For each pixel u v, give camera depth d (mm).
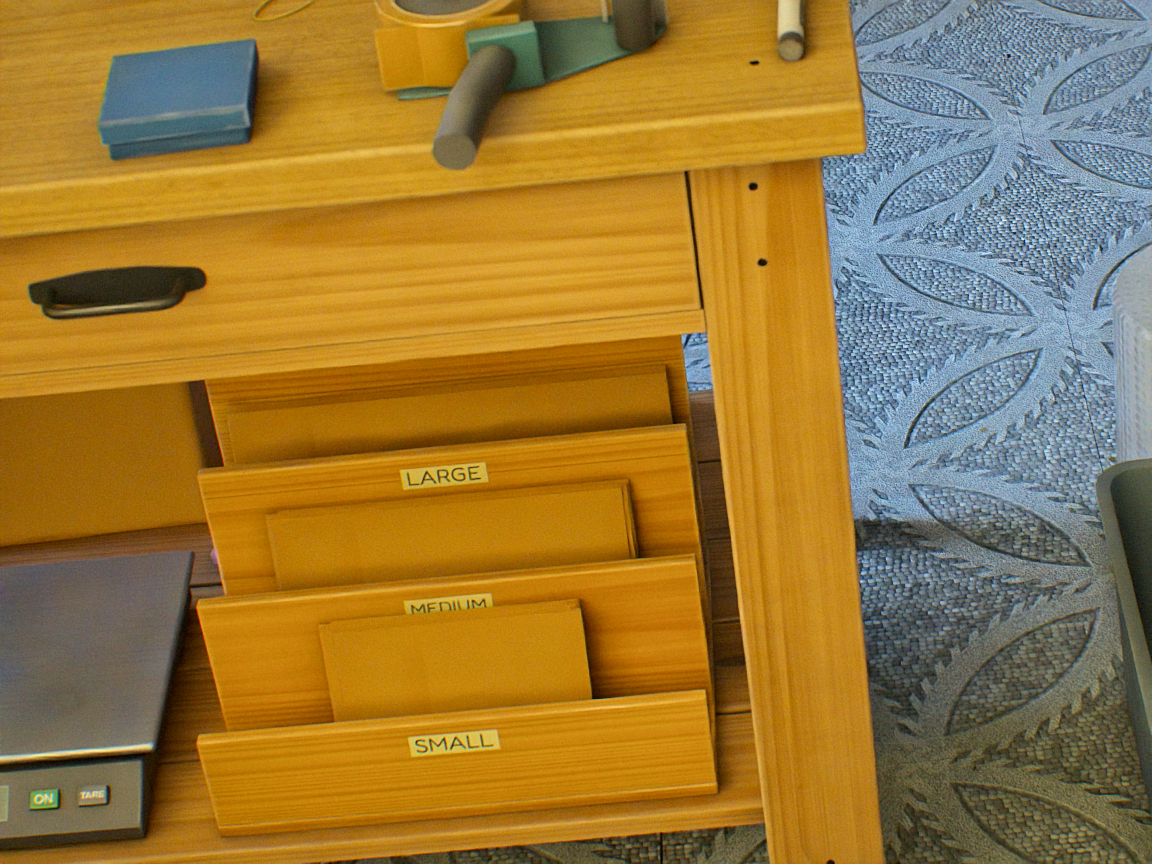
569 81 1917
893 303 3255
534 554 2366
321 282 1952
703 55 1932
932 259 3328
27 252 1930
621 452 2344
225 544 2376
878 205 3442
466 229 1935
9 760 2312
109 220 1877
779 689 2156
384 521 2353
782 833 2231
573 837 2281
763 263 1960
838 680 2154
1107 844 2484
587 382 2407
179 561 2520
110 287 1946
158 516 2654
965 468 2974
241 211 1877
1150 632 2620
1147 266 2692
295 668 2325
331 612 2297
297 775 2260
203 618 2295
